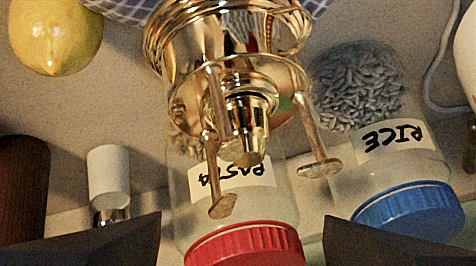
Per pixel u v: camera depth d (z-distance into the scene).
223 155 0.306
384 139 0.491
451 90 0.663
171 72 0.348
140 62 0.521
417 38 0.588
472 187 0.639
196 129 0.369
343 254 0.193
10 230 0.488
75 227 0.630
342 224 0.197
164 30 0.360
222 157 0.307
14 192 0.509
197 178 0.475
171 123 0.539
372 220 0.464
